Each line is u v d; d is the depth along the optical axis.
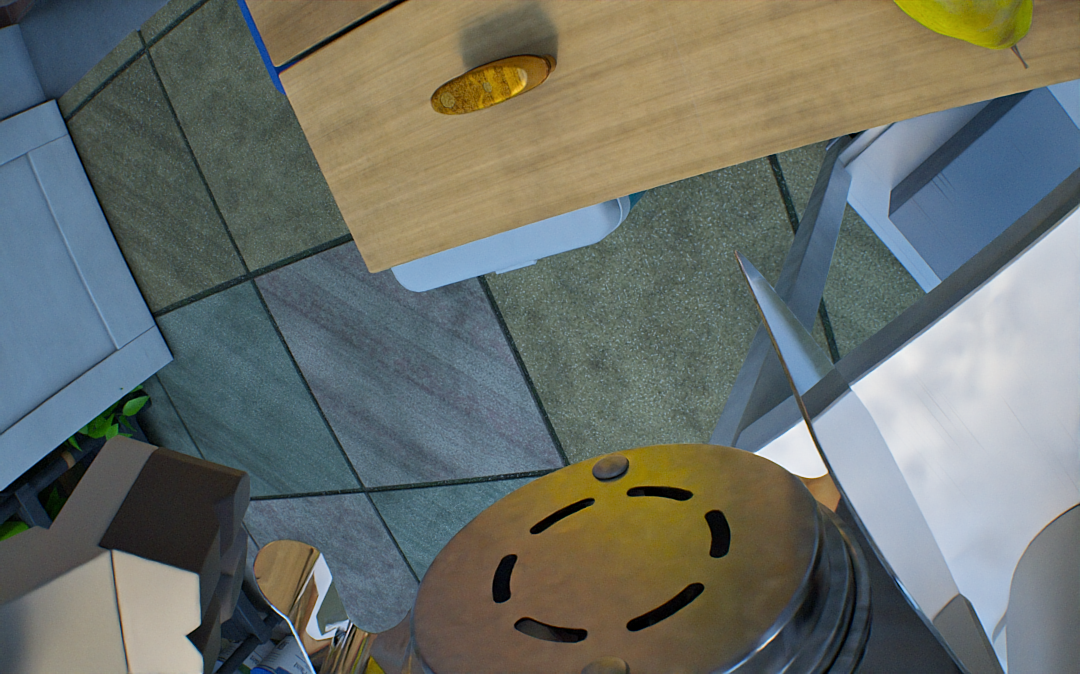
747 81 0.364
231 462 2.315
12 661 0.055
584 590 0.080
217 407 2.217
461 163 0.451
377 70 0.445
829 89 0.348
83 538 0.062
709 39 0.362
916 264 1.022
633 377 1.577
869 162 0.990
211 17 1.601
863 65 0.335
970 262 0.403
